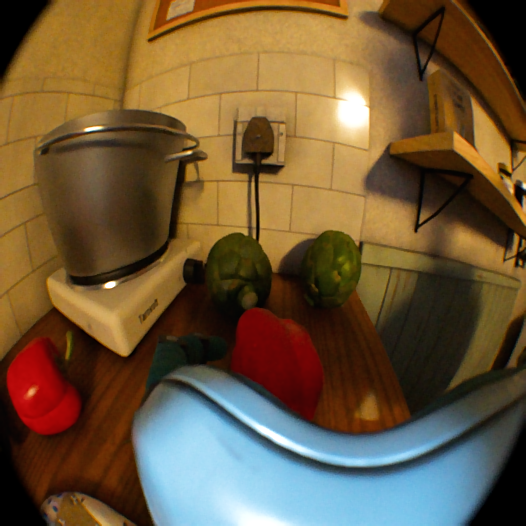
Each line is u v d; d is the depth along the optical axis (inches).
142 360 7.12
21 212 4.49
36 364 2.32
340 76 10.01
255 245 9.45
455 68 5.65
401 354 16.12
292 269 15.20
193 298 11.82
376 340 8.83
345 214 13.20
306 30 9.29
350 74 9.77
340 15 7.88
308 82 10.65
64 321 7.46
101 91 9.36
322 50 9.73
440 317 14.01
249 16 9.38
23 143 3.26
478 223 10.15
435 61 6.66
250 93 11.55
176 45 10.71
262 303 9.63
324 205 13.29
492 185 3.98
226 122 12.48
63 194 4.49
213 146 13.18
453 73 6.10
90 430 3.55
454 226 11.33
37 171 3.62
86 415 3.93
